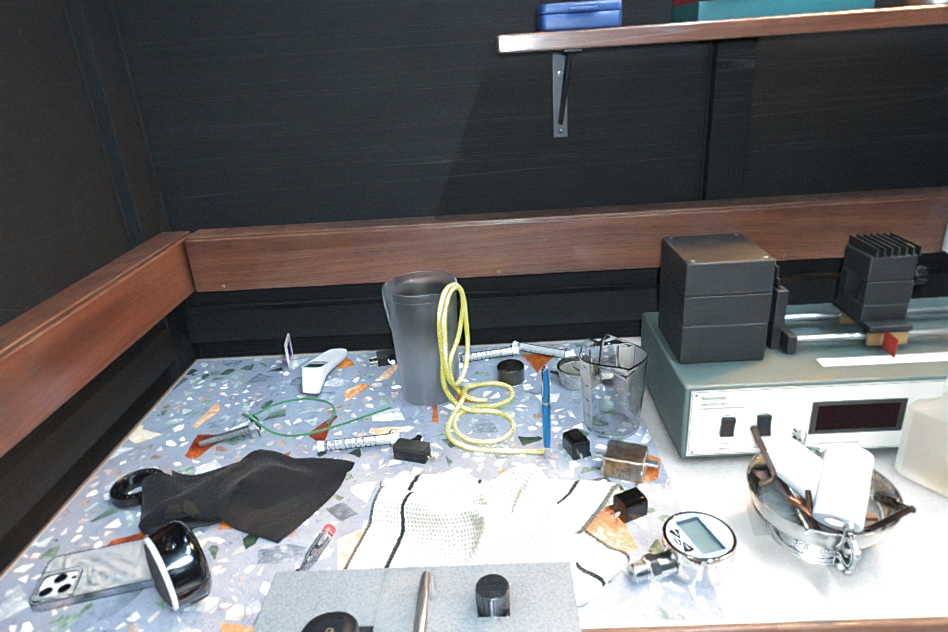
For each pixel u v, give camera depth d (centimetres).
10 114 82.5
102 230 100.6
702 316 81.9
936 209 104.0
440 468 85.9
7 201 81.2
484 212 114.0
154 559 62.8
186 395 109.1
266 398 106.4
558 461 85.6
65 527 79.6
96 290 85.9
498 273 109.3
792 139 108.3
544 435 84.9
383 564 70.2
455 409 95.9
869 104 106.0
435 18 101.9
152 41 103.8
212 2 101.5
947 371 78.8
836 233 105.8
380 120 108.1
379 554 71.6
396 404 102.0
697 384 79.7
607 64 104.2
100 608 67.3
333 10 101.7
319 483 83.8
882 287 83.0
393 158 110.5
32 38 87.2
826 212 104.4
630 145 109.1
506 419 95.9
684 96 105.9
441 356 93.5
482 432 93.1
